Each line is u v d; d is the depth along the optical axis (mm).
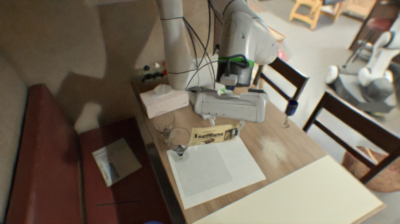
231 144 987
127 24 1133
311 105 2256
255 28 551
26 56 1035
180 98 1125
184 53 920
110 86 1323
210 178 863
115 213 1048
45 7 948
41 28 989
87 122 1420
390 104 2007
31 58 1048
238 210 769
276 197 803
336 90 2371
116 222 1018
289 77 1360
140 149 1324
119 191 1128
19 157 789
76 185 1071
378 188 1522
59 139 1051
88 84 1254
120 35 1154
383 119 2104
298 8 4413
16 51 1007
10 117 861
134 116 1562
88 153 1304
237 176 869
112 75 1282
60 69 1135
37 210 675
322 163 909
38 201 695
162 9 825
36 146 824
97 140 1376
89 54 1148
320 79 2596
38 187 722
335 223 738
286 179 856
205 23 1328
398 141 924
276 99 2328
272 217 751
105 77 1271
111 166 1230
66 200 900
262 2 4705
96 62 1191
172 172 884
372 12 2745
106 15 1064
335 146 1868
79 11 1007
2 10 902
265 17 4066
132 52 1244
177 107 1156
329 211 766
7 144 784
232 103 584
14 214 643
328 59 2936
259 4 4609
